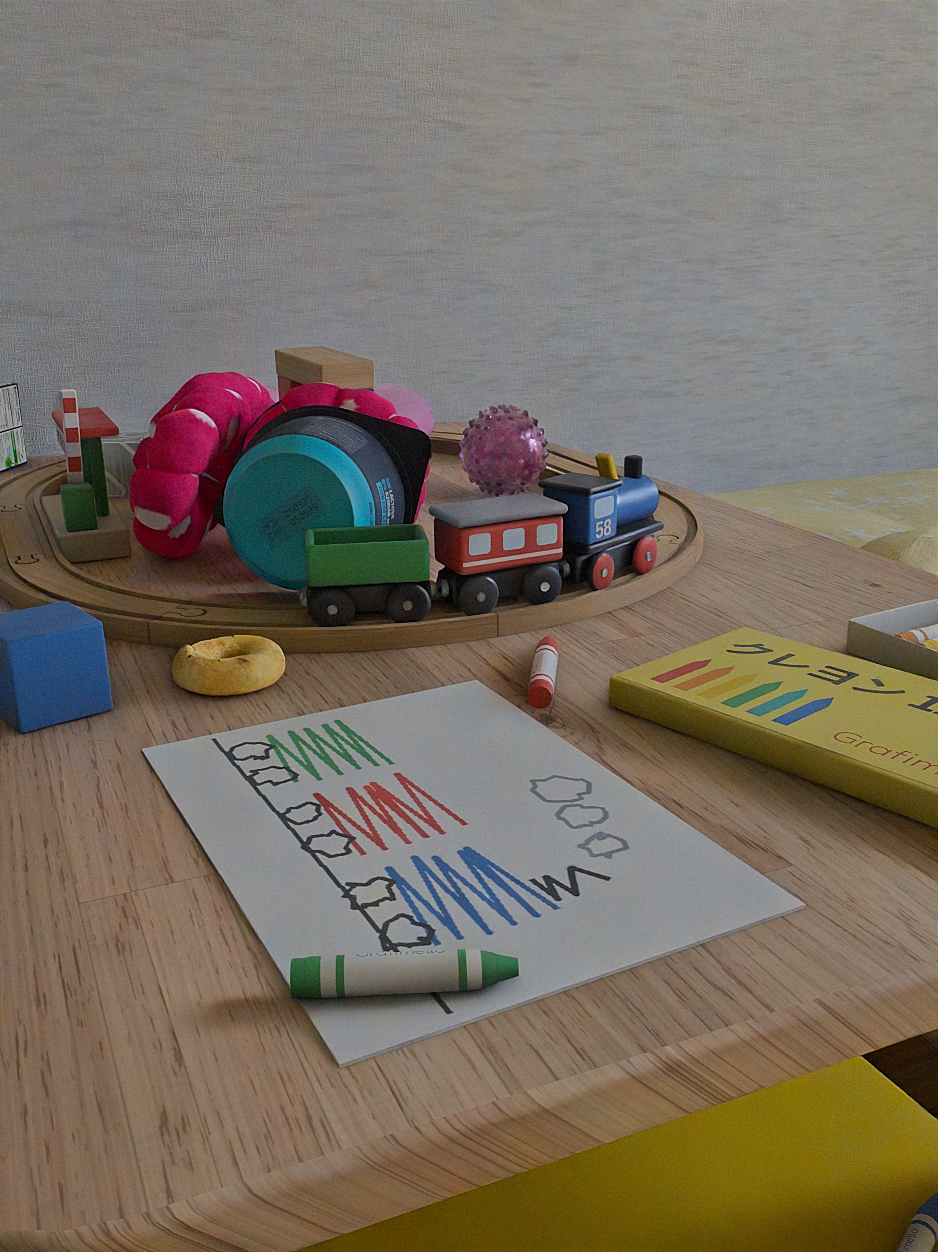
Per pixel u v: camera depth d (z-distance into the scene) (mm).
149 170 1101
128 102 1078
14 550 741
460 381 1283
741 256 1375
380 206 1195
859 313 1465
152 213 1113
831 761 438
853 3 1338
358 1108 290
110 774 467
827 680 506
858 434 1519
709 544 774
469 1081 298
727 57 1296
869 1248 501
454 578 605
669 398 1393
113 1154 277
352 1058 305
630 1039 312
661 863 394
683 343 1379
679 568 698
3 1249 254
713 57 1290
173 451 685
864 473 1541
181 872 396
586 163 1268
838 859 397
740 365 1418
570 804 434
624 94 1262
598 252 1303
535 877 387
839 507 1251
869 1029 333
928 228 1469
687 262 1350
